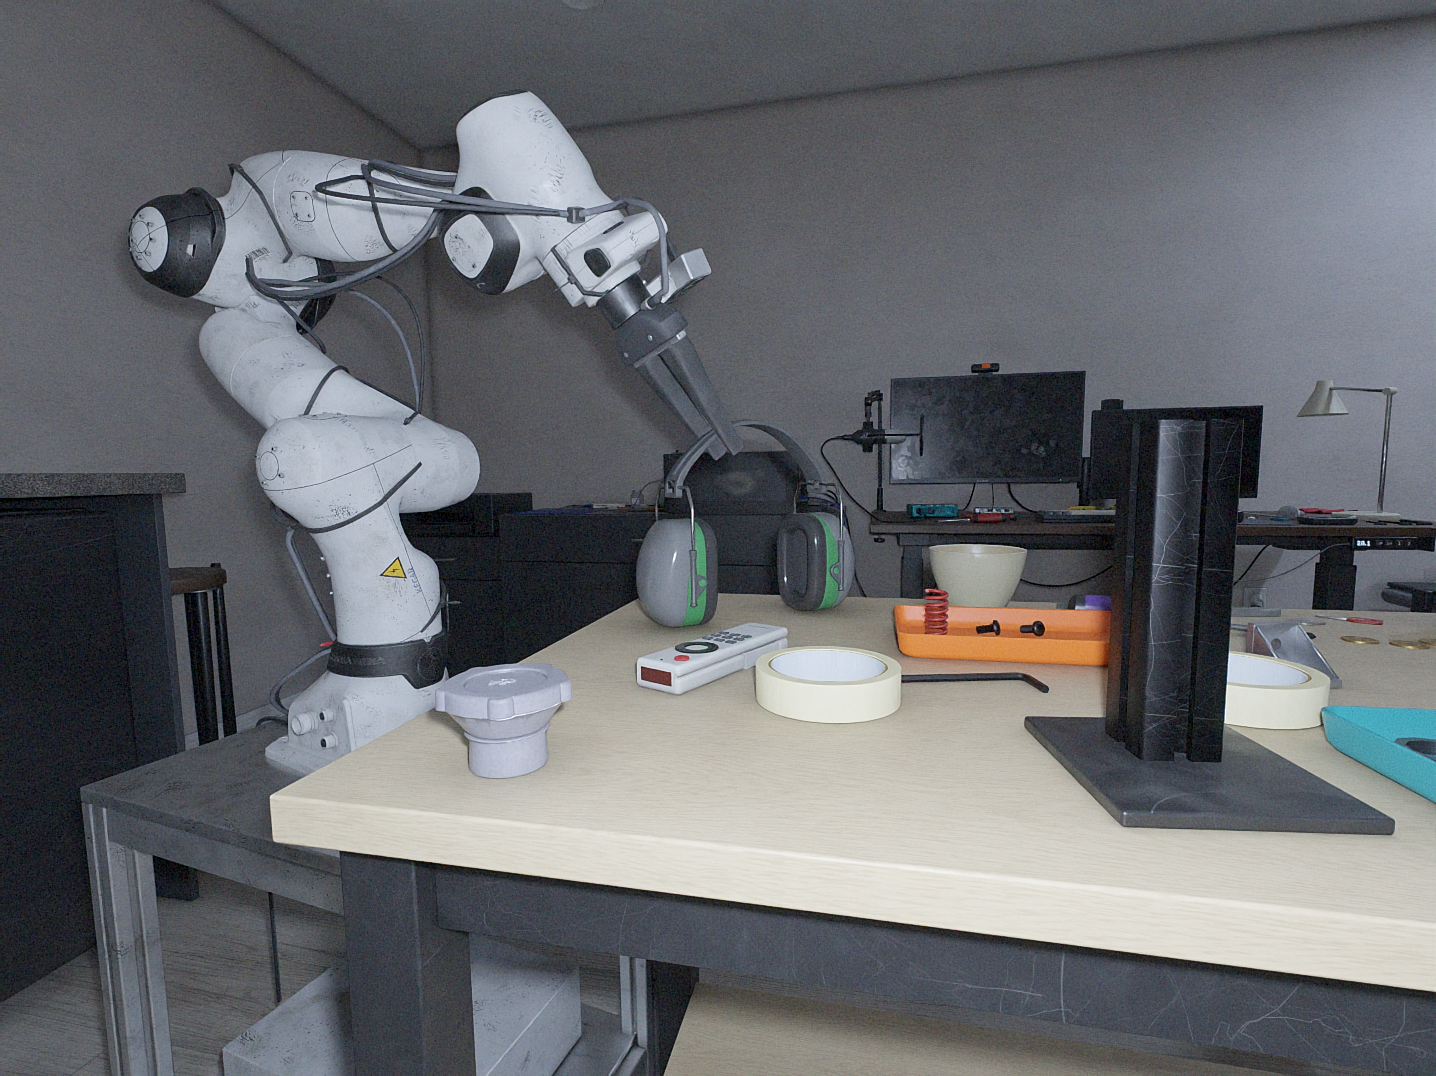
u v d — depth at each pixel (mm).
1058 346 2584
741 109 2752
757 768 364
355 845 331
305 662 782
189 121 2045
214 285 785
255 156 767
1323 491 2442
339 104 2613
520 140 581
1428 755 344
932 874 270
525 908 355
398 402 817
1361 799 322
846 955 319
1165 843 286
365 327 2759
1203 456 341
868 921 315
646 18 2211
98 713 1272
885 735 407
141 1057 752
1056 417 2268
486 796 336
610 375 2986
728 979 1227
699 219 2833
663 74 2522
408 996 358
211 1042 1104
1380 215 2325
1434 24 2242
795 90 2638
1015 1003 304
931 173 2621
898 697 451
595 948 348
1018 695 477
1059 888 260
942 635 562
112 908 725
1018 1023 1121
